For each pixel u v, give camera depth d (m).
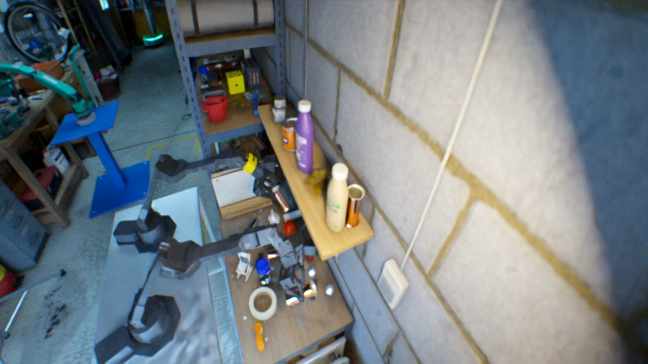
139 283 0.917
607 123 0.182
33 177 1.753
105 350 0.692
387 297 0.586
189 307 0.881
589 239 0.210
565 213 0.229
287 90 1.135
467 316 0.390
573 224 0.223
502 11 0.246
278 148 0.868
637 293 0.179
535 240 0.264
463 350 0.411
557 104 0.217
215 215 2.368
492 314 0.340
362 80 0.548
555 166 0.230
